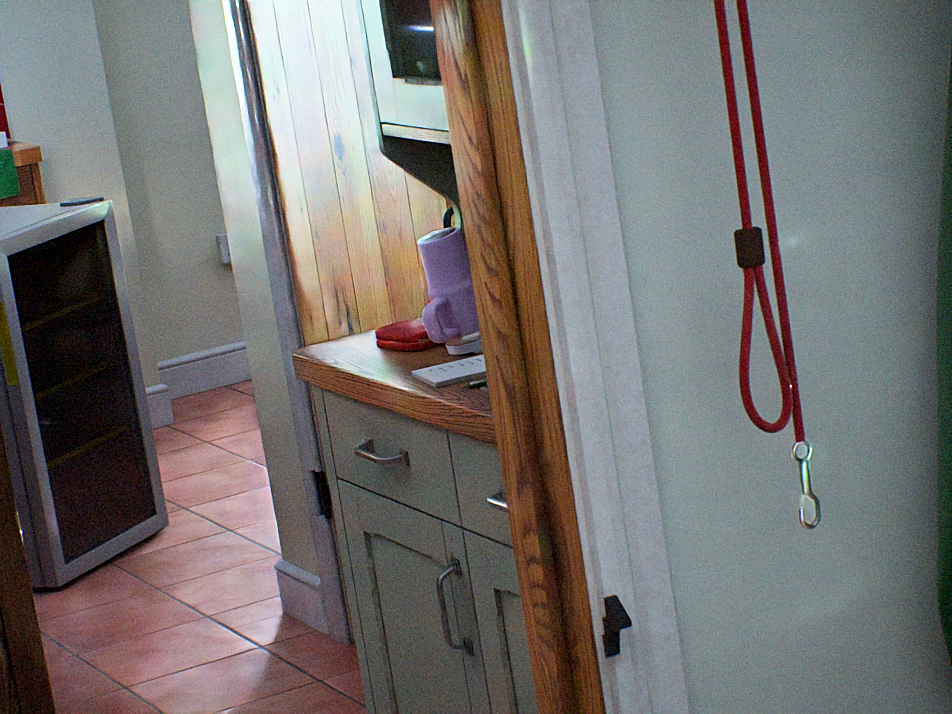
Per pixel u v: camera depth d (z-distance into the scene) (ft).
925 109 8.413
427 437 13.825
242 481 24.474
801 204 8.255
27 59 26.027
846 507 8.464
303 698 18.570
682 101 8.028
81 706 19.102
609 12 7.884
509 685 13.658
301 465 19.474
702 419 8.193
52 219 22.050
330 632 19.722
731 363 8.214
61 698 19.336
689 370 8.152
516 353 8.062
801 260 8.280
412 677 14.800
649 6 7.940
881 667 8.599
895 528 8.557
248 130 18.912
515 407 8.098
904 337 8.483
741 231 7.885
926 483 8.588
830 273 8.332
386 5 14.596
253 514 23.338
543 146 7.784
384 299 17.686
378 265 17.647
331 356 14.731
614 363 7.966
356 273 17.989
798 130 8.218
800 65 8.193
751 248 7.899
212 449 25.795
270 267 19.132
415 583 14.467
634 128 7.968
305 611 20.111
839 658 8.523
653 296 8.066
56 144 26.256
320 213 18.291
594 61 7.815
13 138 26.061
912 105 8.390
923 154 8.430
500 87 7.816
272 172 18.852
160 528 23.103
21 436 21.661
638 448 8.037
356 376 14.238
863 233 8.368
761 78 8.138
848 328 8.386
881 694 8.611
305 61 17.933
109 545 22.480
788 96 8.188
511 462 8.317
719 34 7.785
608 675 8.149
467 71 7.880
